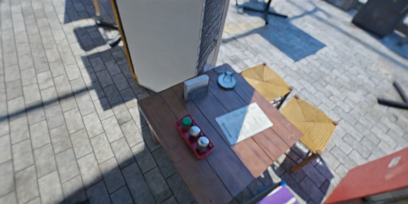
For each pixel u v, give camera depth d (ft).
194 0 2.563
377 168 3.113
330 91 5.653
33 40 5.518
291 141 2.743
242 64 5.951
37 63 4.973
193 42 3.116
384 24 7.931
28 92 4.377
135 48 3.861
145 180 3.484
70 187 3.267
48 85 4.569
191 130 2.359
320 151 3.184
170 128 2.644
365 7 8.221
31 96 4.319
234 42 6.674
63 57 5.225
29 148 3.594
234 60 6.030
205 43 3.814
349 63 6.726
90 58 5.325
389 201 2.507
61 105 4.264
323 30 8.090
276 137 2.756
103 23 6.256
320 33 7.886
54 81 4.666
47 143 3.693
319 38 7.607
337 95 5.578
